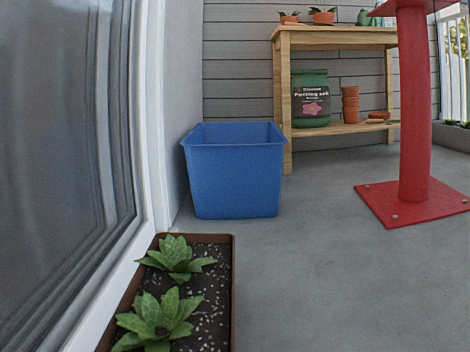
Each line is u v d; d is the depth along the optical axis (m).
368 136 1.935
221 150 0.912
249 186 0.917
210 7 1.906
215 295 0.369
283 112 1.447
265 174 0.926
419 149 0.939
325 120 1.620
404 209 0.873
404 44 1.019
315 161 1.625
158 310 0.295
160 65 0.881
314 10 1.807
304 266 0.622
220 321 0.307
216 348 0.252
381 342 0.335
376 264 0.596
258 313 0.445
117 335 0.243
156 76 0.833
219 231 0.814
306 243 0.740
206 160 0.903
